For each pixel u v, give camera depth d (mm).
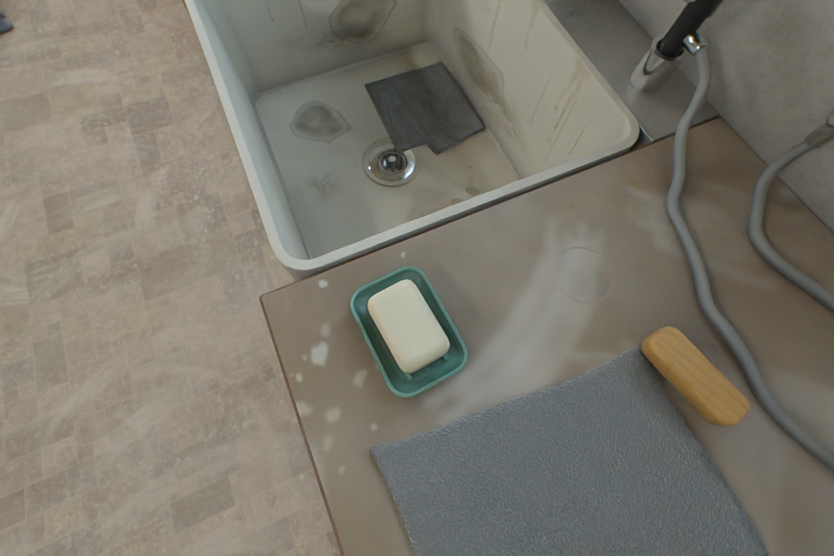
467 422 346
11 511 1099
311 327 378
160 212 1434
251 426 1181
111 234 1398
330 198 747
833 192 416
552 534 318
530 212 428
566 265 407
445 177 769
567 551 314
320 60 824
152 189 1467
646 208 433
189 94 1633
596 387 359
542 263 407
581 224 424
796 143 428
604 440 343
